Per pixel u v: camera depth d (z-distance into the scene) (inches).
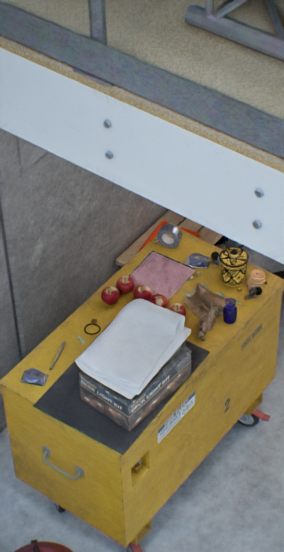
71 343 195.47
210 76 119.99
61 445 190.19
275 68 120.64
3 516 214.06
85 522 212.75
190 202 121.48
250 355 206.71
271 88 118.37
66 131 127.23
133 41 124.52
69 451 189.70
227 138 113.17
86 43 117.78
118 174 126.04
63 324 198.41
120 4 129.36
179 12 128.01
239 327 196.96
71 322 198.68
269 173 112.00
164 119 116.61
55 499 203.08
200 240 211.43
